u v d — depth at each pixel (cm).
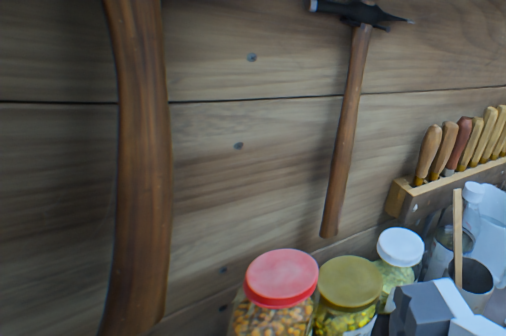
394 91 49.9
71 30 26.6
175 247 38.2
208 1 29.9
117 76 26.6
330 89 42.0
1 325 33.7
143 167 28.5
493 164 76.2
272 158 40.9
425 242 75.8
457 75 59.1
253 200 41.9
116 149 30.8
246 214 42.1
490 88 69.2
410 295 9.5
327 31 38.3
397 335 9.8
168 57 29.9
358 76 41.2
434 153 57.5
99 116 29.2
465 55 58.0
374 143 52.1
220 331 48.5
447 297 9.7
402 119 54.1
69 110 28.3
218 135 35.4
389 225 66.1
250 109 36.3
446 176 66.7
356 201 55.6
